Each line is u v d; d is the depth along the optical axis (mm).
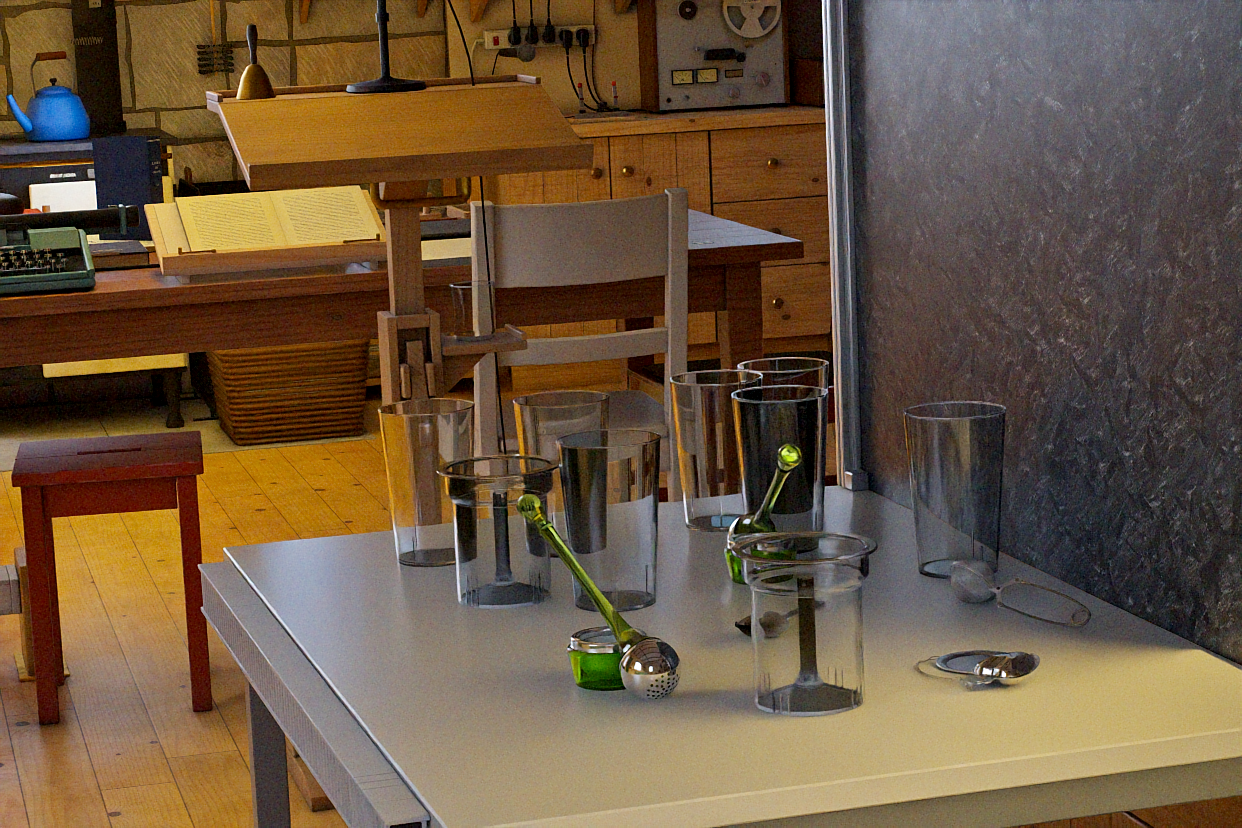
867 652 2191
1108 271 2263
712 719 2024
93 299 4660
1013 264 2438
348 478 7033
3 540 6465
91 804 4421
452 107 4485
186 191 8140
